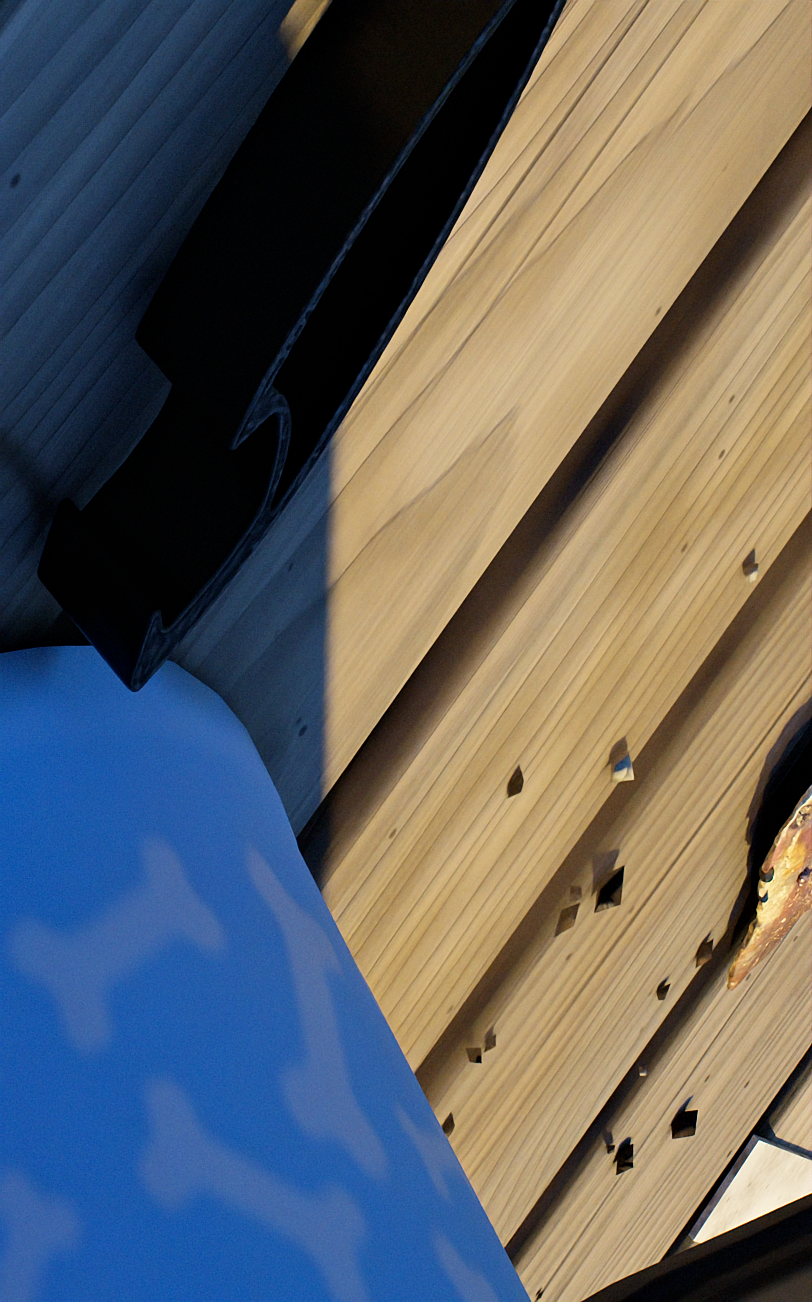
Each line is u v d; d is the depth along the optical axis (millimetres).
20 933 283
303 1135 292
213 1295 274
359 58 285
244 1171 284
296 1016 303
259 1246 280
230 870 309
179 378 289
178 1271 273
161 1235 274
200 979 294
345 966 324
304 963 311
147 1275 272
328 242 284
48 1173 272
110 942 289
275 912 313
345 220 283
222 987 296
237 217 287
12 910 284
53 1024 280
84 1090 278
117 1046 282
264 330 285
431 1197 305
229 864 310
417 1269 294
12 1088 274
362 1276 287
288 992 304
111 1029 283
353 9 287
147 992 288
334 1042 306
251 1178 284
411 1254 295
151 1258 273
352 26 286
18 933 283
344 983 319
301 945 313
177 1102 283
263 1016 298
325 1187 290
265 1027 297
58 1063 278
